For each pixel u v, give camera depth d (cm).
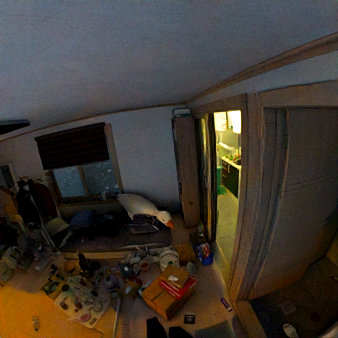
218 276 177.5
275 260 108.8
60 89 72.0
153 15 28.6
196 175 259.2
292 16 23.7
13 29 17.8
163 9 26.5
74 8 20.0
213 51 53.9
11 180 273.8
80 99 111.6
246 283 121.2
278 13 24.2
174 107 281.9
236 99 104.1
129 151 296.6
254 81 80.0
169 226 250.7
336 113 74.9
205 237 256.9
